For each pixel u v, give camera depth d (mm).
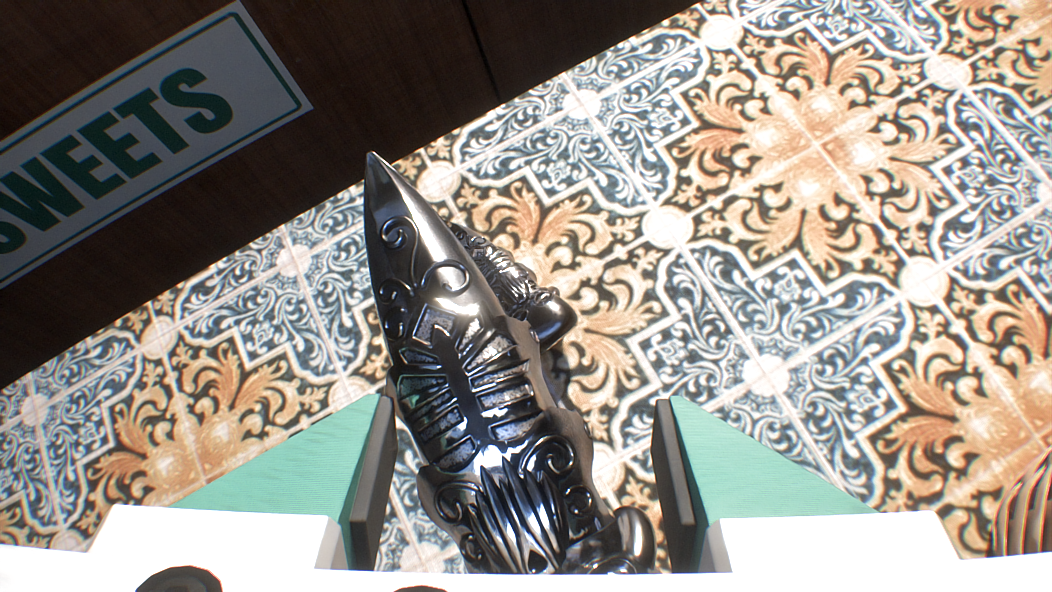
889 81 399
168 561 71
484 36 774
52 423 417
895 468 328
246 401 399
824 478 332
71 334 858
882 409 338
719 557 86
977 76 391
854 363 349
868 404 340
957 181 371
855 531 87
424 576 70
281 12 648
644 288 382
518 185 417
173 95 665
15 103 595
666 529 110
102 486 397
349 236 425
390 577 70
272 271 426
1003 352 336
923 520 88
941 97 390
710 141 406
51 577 68
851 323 356
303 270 423
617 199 403
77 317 840
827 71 408
